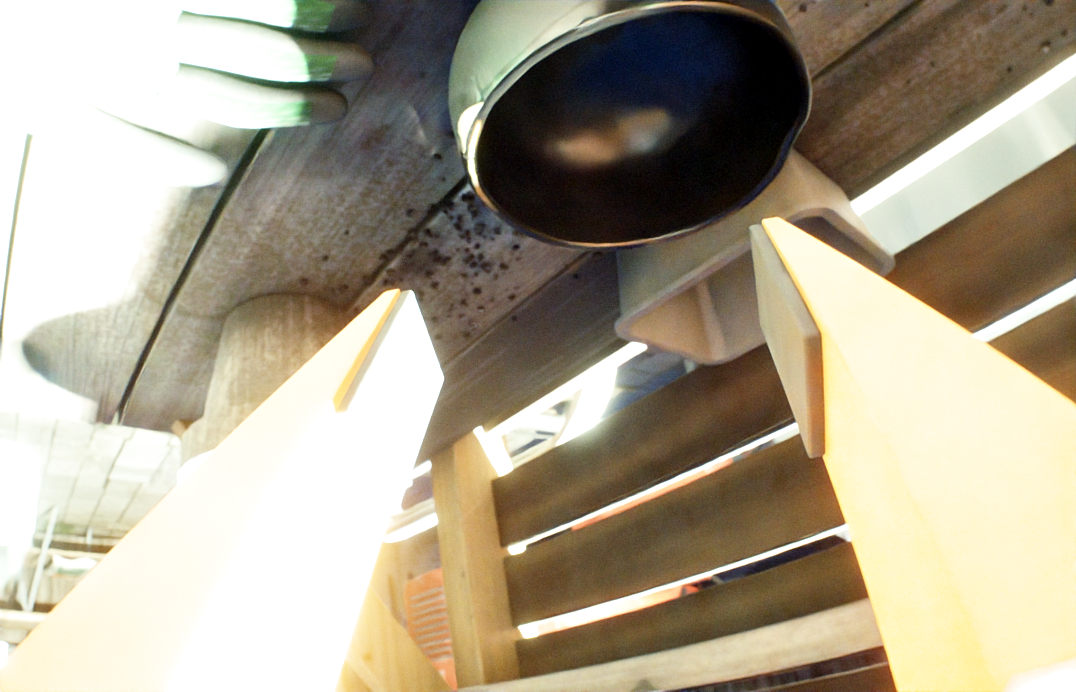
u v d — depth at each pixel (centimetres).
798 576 42.9
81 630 5.4
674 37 26.6
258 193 33.6
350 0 23.2
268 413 8.2
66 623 5.6
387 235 38.3
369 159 32.9
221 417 35.7
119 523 376.0
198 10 21.7
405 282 42.7
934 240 39.3
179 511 6.8
